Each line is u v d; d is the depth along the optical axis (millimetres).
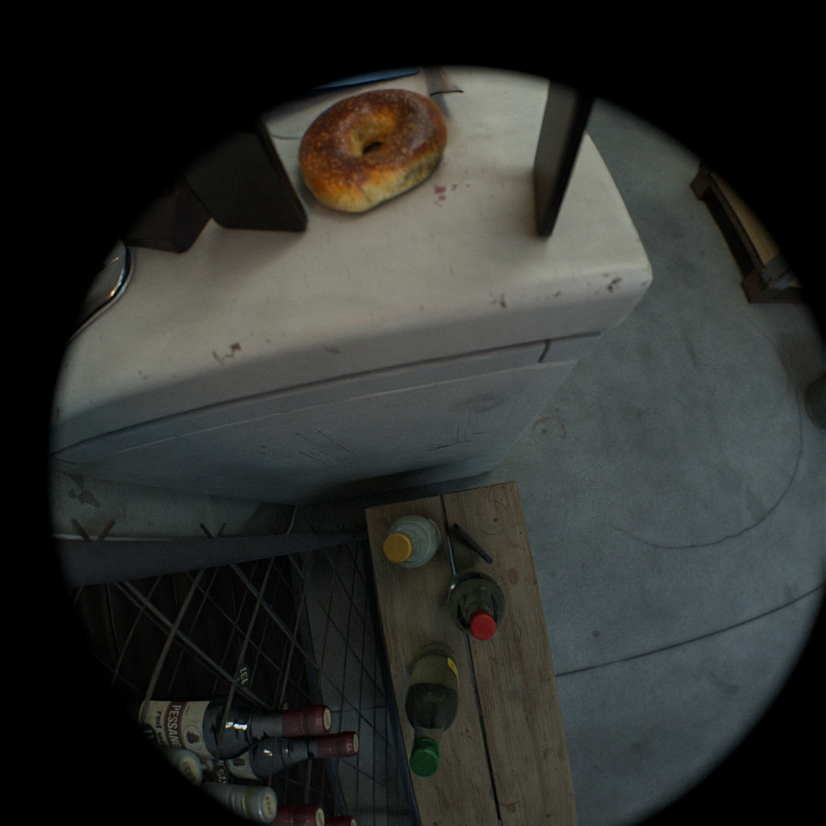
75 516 407
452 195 207
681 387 1081
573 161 145
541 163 183
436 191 207
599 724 937
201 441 331
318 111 225
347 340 207
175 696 361
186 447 337
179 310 200
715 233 1174
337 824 330
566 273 198
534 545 1019
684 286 1137
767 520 1011
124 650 369
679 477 1039
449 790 522
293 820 266
